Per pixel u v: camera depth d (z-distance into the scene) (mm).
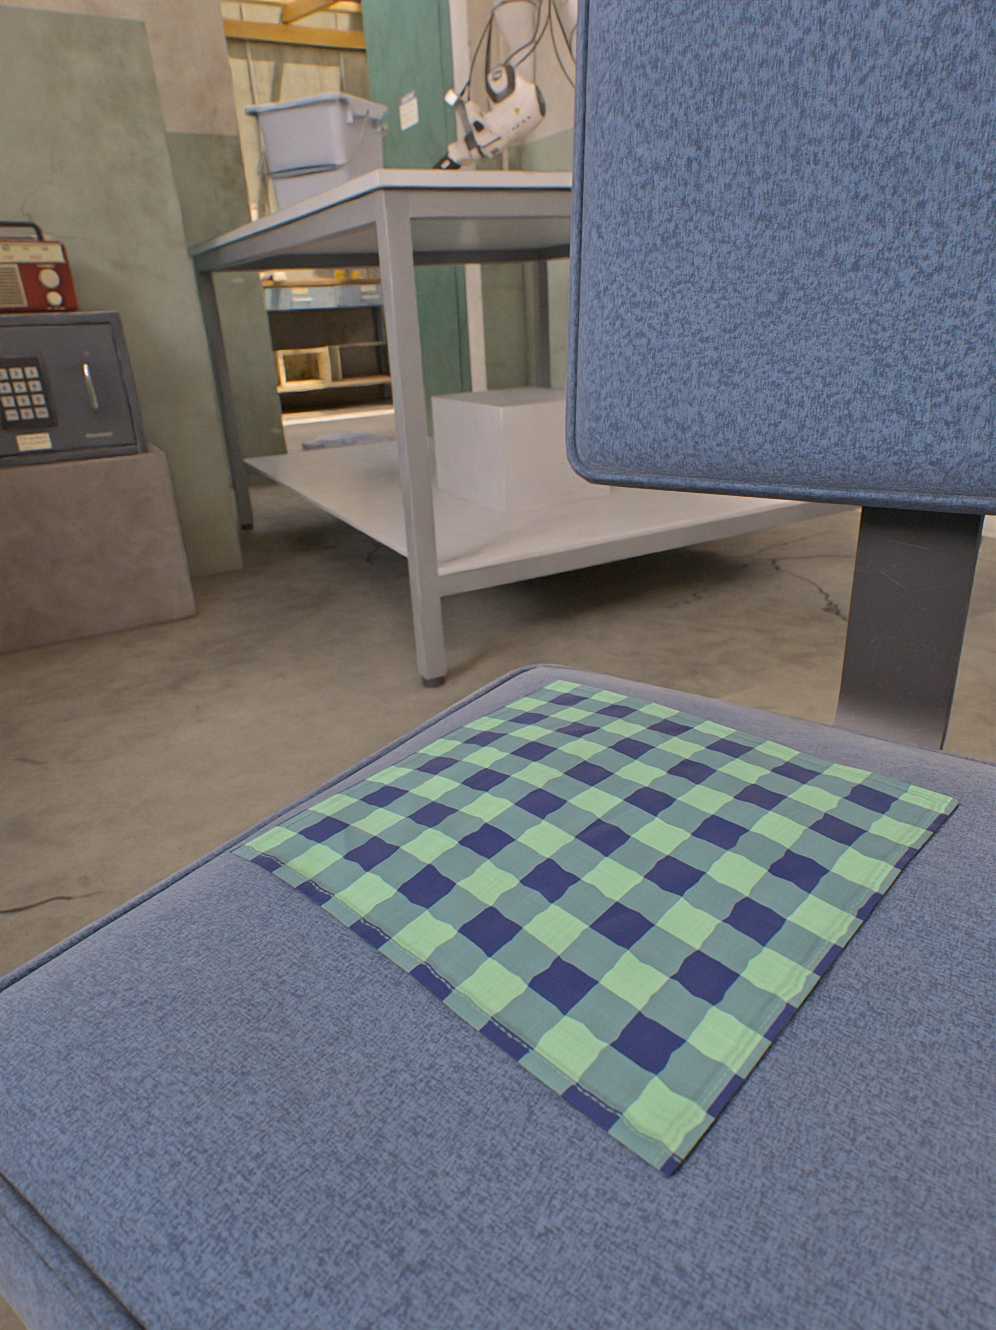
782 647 1760
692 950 307
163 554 2056
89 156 2055
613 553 1762
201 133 3263
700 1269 214
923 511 483
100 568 2000
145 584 2058
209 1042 280
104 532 1981
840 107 405
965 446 406
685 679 1639
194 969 310
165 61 3148
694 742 434
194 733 1536
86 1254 234
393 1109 258
